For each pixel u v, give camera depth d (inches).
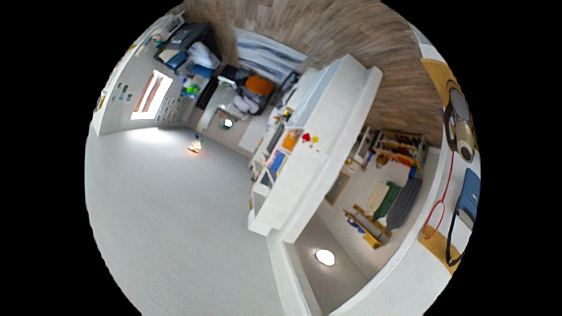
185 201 61.23
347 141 51.68
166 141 108.72
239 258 49.82
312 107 56.72
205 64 99.87
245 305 30.97
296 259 49.05
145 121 97.98
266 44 70.42
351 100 55.01
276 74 114.17
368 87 47.77
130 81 42.06
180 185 69.58
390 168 95.40
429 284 7.56
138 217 33.18
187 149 123.80
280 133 109.94
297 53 69.41
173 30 36.18
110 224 17.90
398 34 16.91
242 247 56.67
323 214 144.94
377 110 82.54
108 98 21.82
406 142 79.07
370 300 17.26
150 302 11.11
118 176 36.14
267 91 135.90
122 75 24.98
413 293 9.87
